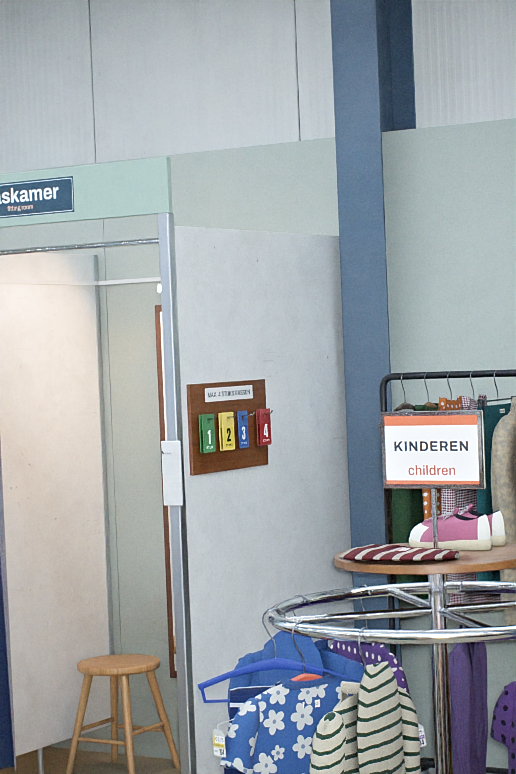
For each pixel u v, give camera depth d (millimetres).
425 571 3550
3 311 7050
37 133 7884
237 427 6236
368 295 6738
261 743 3517
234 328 6259
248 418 6298
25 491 7141
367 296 6740
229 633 6192
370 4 6683
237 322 6277
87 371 7500
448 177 6724
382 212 6693
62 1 7784
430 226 6771
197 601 6029
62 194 6138
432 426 3743
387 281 6874
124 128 7644
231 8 7346
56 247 6290
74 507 7406
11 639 7049
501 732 3594
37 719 7175
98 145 7717
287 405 6552
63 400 7359
